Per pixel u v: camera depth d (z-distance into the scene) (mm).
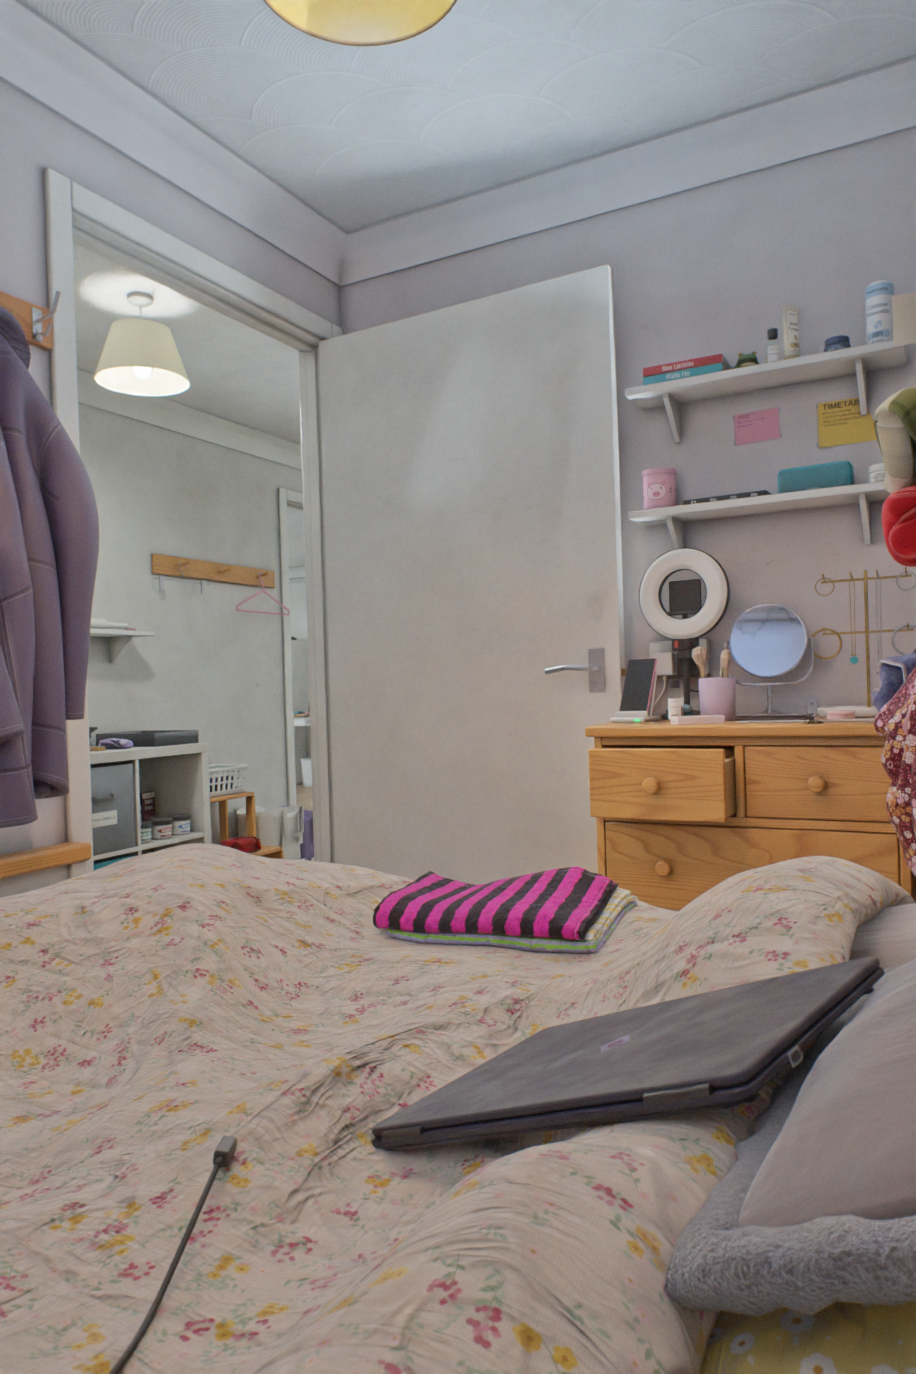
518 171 2423
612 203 2434
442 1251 425
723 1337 435
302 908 1207
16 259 1871
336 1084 716
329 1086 710
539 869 2425
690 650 2247
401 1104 736
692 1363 395
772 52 1992
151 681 4200
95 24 1848
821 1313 427
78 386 3858
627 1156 487
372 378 2655
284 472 5062
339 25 1310
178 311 3241
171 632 4313
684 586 2265
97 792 3437
